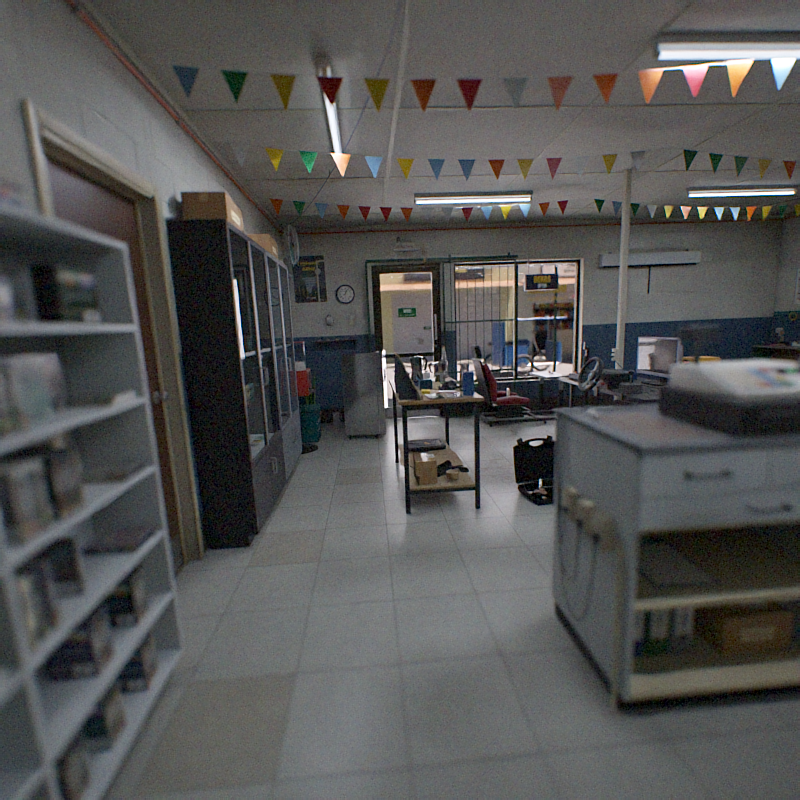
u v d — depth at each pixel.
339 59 2.121
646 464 1.227
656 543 1.702
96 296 1.323
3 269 1.229
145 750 1.367
